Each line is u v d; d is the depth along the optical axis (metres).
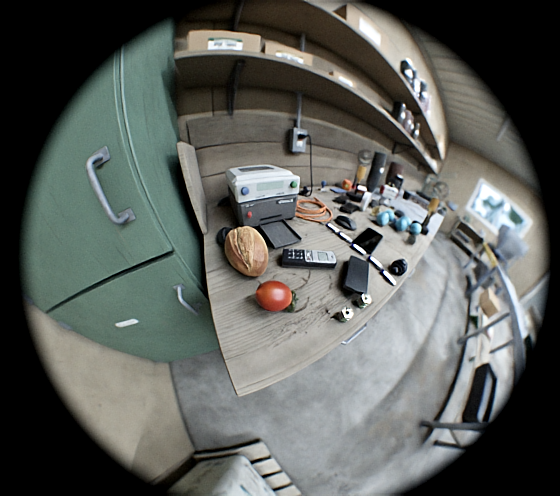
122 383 0.198
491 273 0.560
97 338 0.178
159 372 0.493
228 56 0.108
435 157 1.369
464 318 0.789
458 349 0.562
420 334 0.831
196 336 0.505
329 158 0.747
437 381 0.446
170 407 0.364
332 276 0.313
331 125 0.595
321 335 0.215
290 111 0.469
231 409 0.513
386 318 1.010
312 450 0.312
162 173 0.207
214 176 0.544
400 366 0.670
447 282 1.269
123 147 0.072
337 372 0.728
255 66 0.175
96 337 0.173
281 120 0.479
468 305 0.902
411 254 0.391
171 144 0.255
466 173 1.344
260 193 0.361
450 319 0.849
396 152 0.966
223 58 0.111
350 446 0.294
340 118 0.571
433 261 1.621
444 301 1.045
